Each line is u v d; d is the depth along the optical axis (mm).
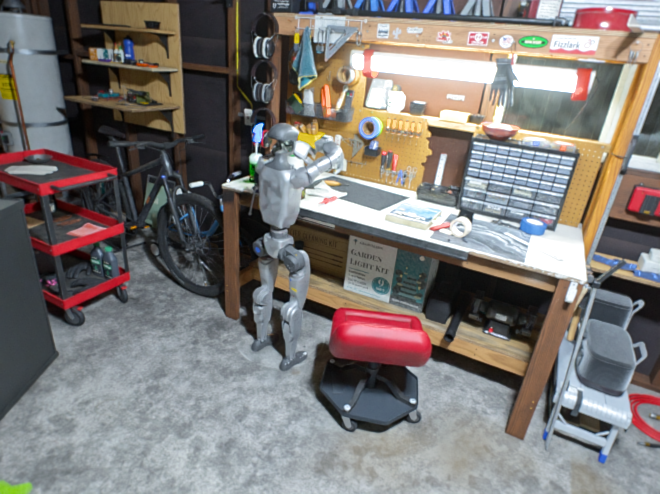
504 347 2228
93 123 4134
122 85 3629
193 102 3461
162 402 2070
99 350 2371
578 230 2203
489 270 1877
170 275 3198
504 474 1861
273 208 2021
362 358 1833
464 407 2211
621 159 1863
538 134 2189
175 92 3375
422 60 2194
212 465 1782
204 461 1796
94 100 3246
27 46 3358
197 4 3132
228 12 2932
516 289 2720
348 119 2550
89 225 2643
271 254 2141
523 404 1975
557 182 2081
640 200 2109
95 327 2554
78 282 2616
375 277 2515
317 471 1799
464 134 2465
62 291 2386
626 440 2094
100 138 4168
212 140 3500
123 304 2799
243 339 2573
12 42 3244
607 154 2101
